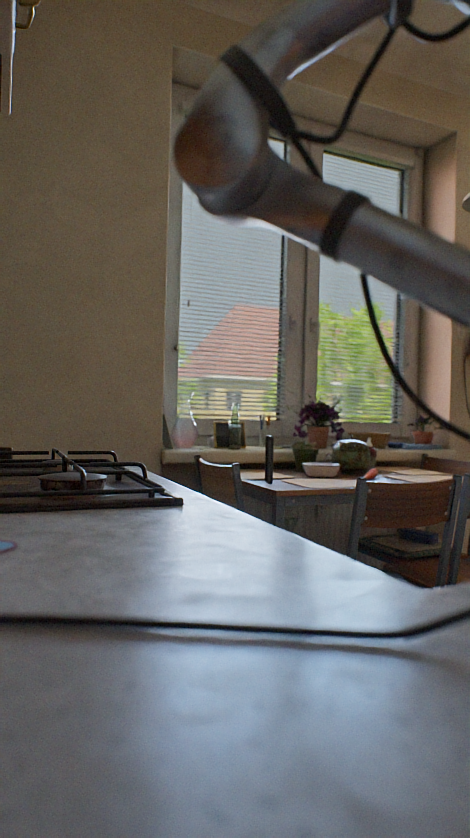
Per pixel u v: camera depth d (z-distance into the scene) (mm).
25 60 1960
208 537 558
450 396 2771
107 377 2091
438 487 1596
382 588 407
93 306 2067
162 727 220
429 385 2904
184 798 180
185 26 2193
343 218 367
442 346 2825
